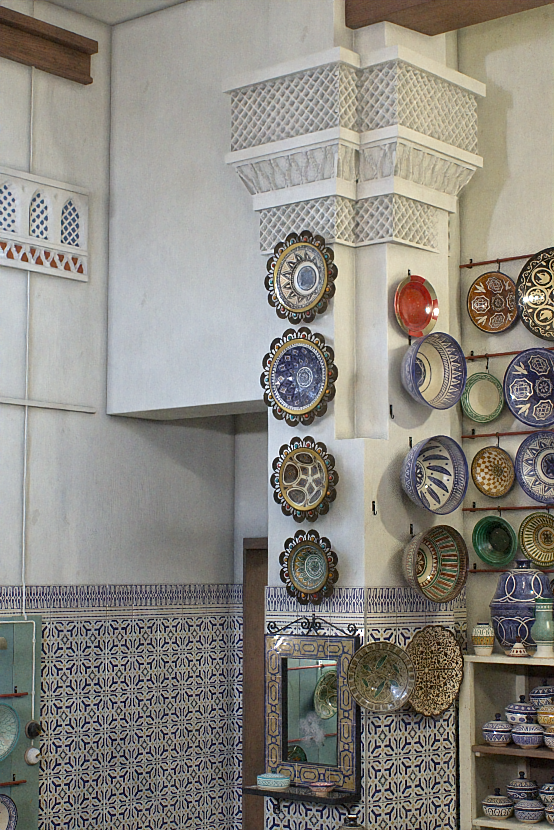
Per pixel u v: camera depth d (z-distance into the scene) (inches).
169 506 256.08
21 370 232.84
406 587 211.52
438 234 222.40
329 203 215.36
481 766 218.63
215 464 265.79
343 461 210.68
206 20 238.66
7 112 234.23
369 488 208.64
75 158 244.74
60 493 237.29
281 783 207.16
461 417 239.05
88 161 246.94
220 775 260.87
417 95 215.03
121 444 248.33
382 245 215.37
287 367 216.80
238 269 229.77
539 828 206.01
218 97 235.54
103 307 247.30
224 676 263.37
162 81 243.97
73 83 245.54
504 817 211.90
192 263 236.18
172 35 243.36
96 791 238.45
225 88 224.62
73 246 241.73
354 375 216.48
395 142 211.57
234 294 229.87
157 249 241.48
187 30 241.23
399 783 207.48
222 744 261.77
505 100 239.09
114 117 250.66
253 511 265.96
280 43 224.89
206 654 260.24
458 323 240.25
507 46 239.70
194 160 237.78
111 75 252.01
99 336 246.15
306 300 215.52
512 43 239.14
